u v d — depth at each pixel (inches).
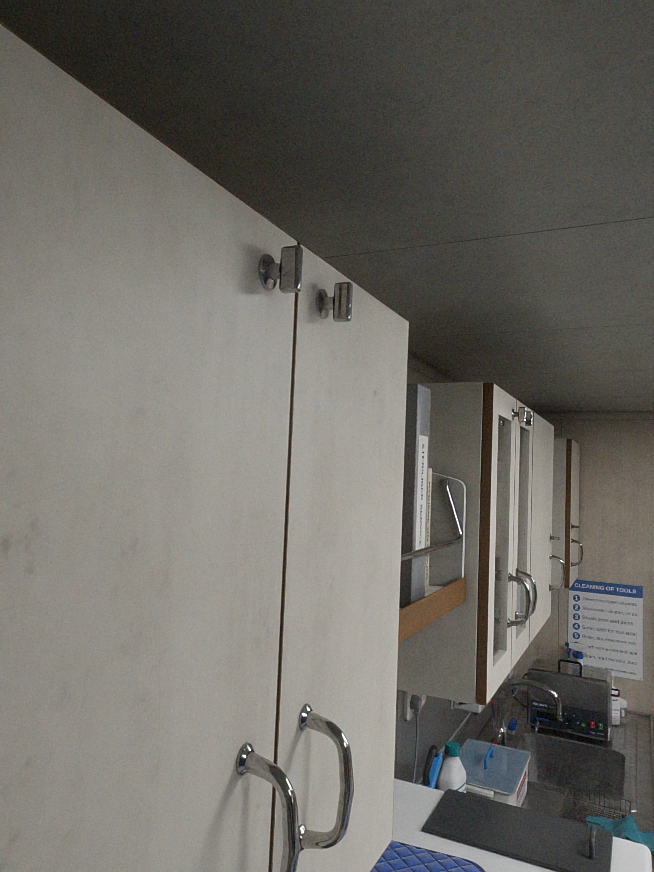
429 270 42.15
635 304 48.23
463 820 42.72
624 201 31.04
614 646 113.92
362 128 25.42
